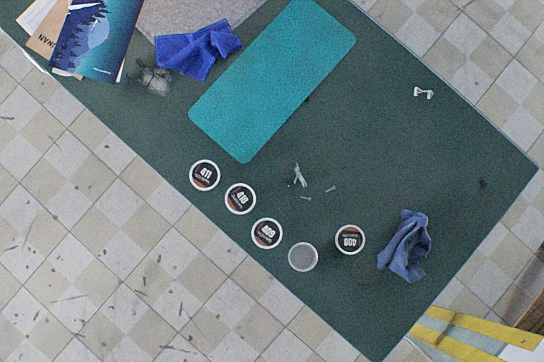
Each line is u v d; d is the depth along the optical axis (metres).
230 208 1.723
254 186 1.795
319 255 1.777
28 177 2.597
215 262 2.567
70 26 1.835
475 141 1.813
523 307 2.555
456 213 1.791
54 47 1.829
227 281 2.560
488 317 2.550
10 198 2.587
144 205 2.588
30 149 2.609
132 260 2.565
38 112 2.625
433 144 1.811
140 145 1.805
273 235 1.719
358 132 1.813
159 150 1.804
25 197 2.588
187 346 2.532
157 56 1.822
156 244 2.573
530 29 2.680
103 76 1.824
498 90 2.649
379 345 1.752
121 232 2.577
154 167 1.799
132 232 2.577
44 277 2.555
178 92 1.821
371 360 1.747
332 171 1.801
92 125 2.621
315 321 2.545
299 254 1.775
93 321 2.539
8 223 2.577
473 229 1.787
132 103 1.817
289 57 1.831
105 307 2.545
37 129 2.618
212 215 1.786
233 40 1.822
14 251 2.565
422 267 1.775
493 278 2.567
